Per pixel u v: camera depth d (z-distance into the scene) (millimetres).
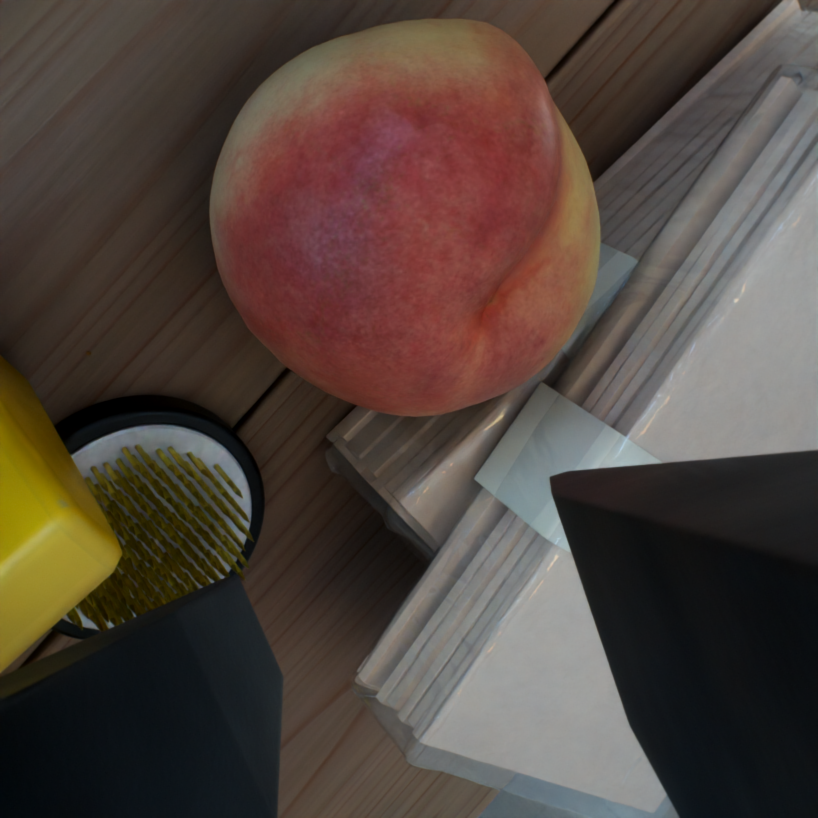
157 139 247
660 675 58
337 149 204
